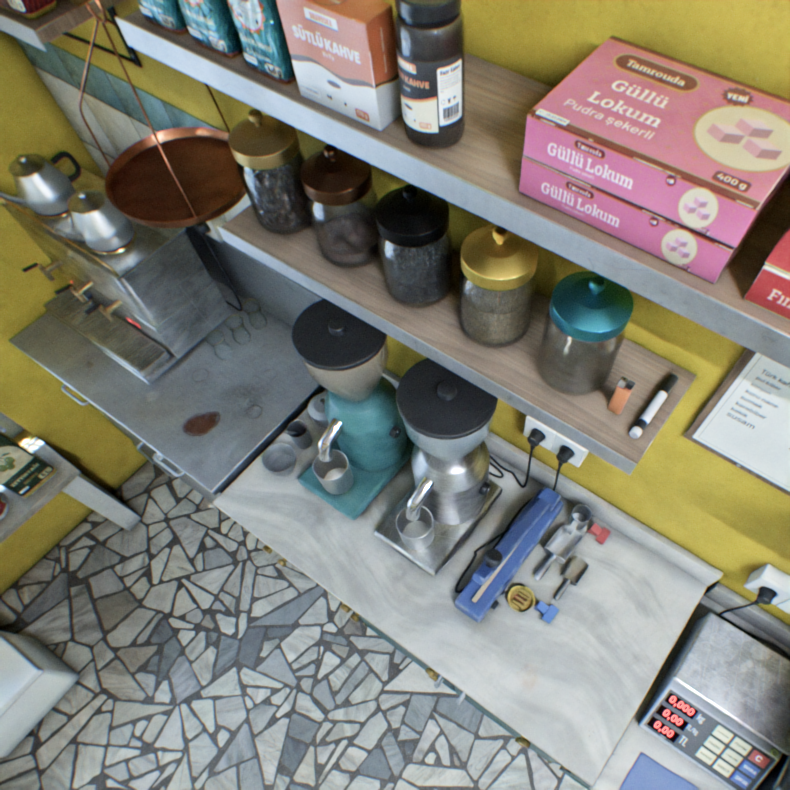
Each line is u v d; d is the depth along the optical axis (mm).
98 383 1649
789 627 1342
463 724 2074
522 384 887
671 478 1169
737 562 1269
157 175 1105
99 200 1322
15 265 1661
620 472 1273
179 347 1644
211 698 2116
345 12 546
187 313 1599
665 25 556
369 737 2057
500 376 894
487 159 614
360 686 2132
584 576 1418
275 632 2218
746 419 893
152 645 2199
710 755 1252
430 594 1401
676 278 539
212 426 1584
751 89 526
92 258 1398
